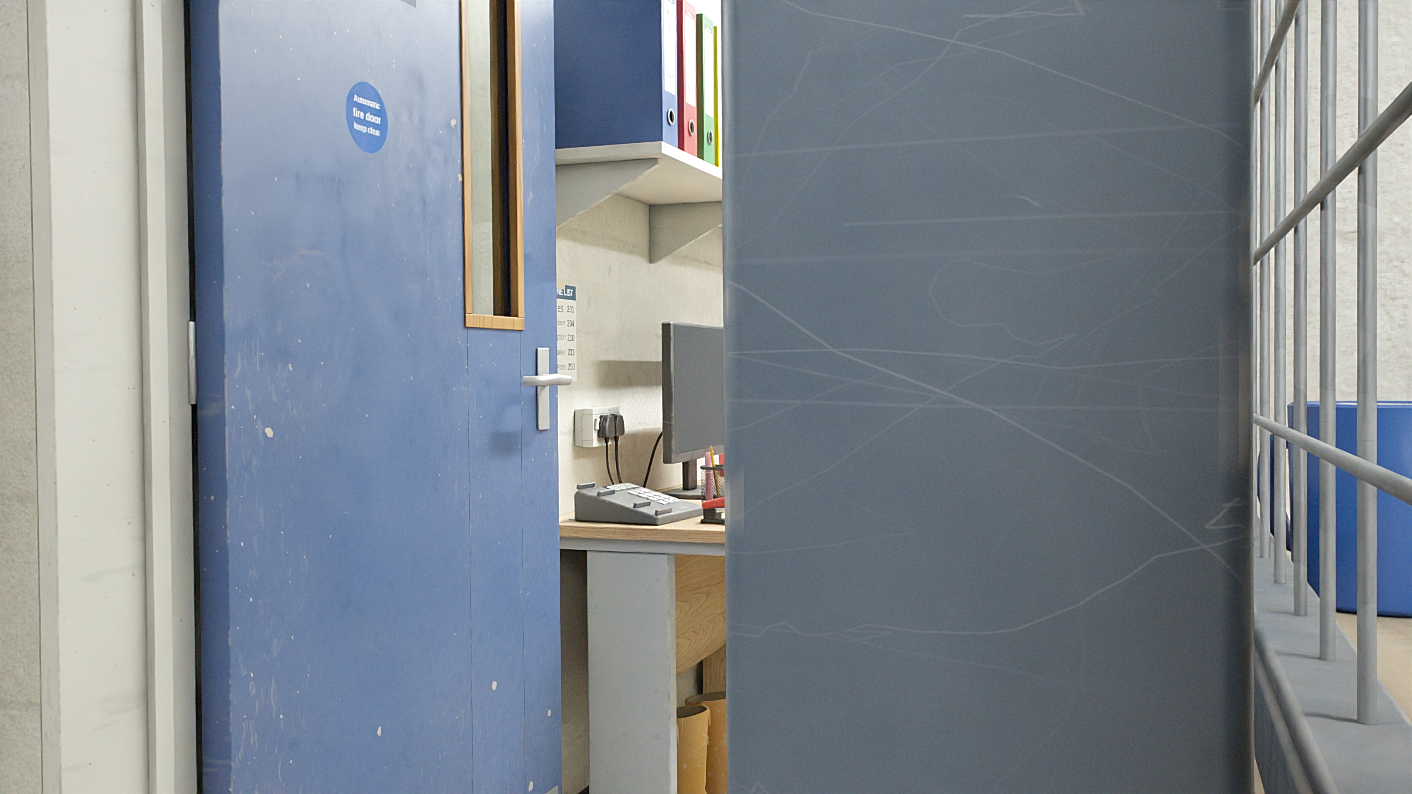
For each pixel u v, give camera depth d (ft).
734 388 0.408
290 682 5.283
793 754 0.403
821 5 0.395
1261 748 0.884
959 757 0.386
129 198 4.664
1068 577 0.374
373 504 5.846
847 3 0.392
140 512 4.712
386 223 5.949
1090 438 0.371
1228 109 0.357
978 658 0.383
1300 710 0.736
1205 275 0.359
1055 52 0.372
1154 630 0.366
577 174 8.245
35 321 4.365
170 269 4.857
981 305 0.381
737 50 0.405
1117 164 0.367
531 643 7.335
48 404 4.353
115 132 4.603
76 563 4.433
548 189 7.551
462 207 6.607
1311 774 0.640
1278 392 1.163
